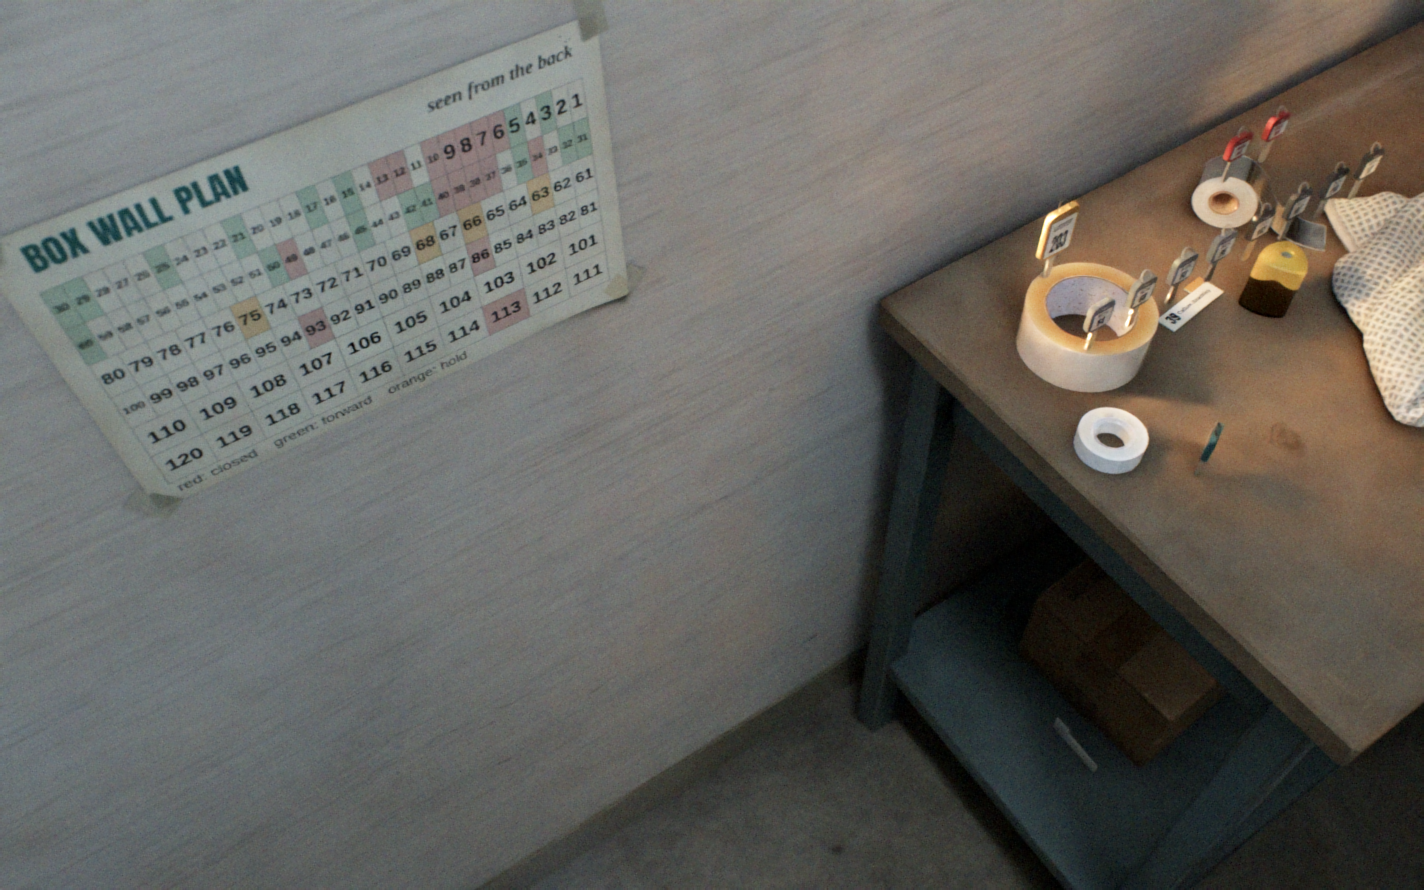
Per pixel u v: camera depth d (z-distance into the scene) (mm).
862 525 1465
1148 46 1102
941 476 1275
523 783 1415
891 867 1646
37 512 745
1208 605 880
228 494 827
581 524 1106
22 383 678
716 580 1341
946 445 1229
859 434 1298
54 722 883
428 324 822
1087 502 950
